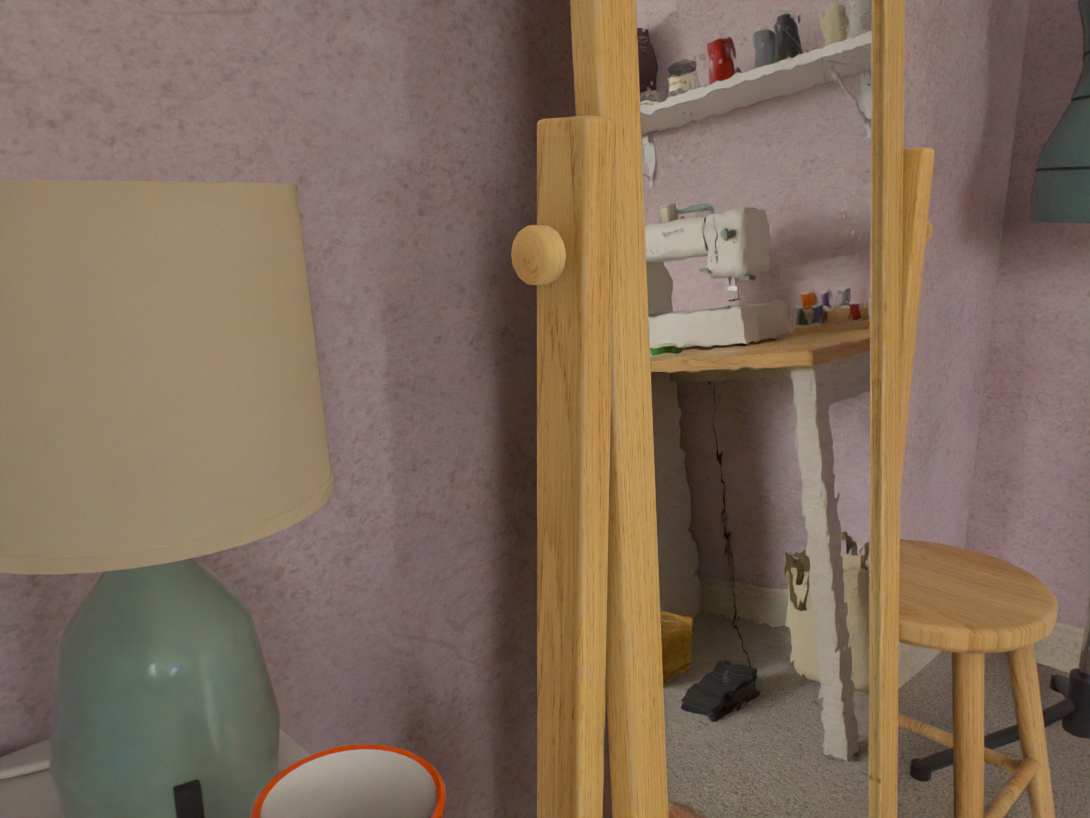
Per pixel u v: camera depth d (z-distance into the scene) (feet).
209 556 2.232
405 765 1.365
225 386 1.336
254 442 1.385
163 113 1.976
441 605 2.823
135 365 1.255
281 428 1.433
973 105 5.136
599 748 2.055
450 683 2.909
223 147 2.084
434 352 2.632
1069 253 5.556
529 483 3.017
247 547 2.303
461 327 2.690
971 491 6.225
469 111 2.575
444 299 2.626
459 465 2.777
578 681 1.969
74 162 1.866
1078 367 5.626
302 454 1.489
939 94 4.789
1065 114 4.236
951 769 4.918
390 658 2.709
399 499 2.631
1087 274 5.506
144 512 1.290
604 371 1.843
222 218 1.309
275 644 2.412
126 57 1.904
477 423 2.802
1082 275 5.526
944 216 5.107
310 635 2.487
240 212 1.335
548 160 1.772
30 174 1.813
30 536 1.264
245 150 2.123
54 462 1.247
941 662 6.050
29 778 1.828
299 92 2.195
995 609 3.555
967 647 3.379
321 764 1.361
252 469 1.386
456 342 2.686
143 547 1.297
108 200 1.209
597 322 1.802
